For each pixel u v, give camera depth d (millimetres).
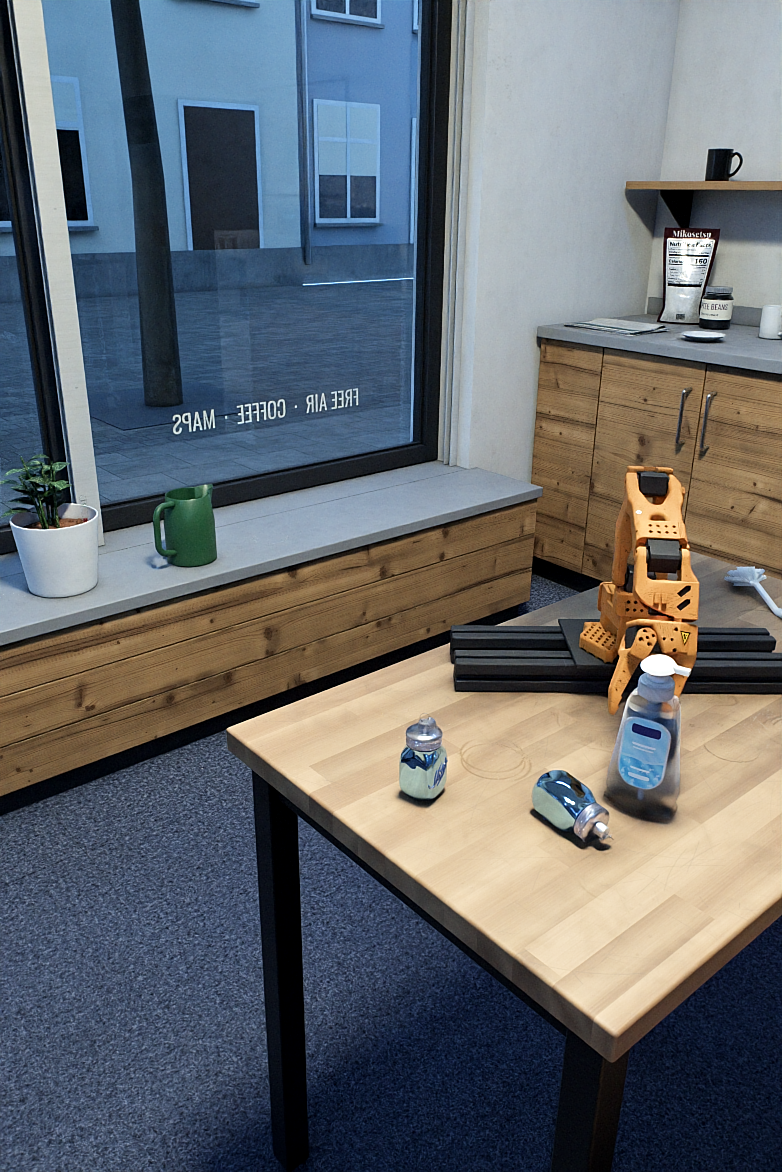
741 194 3116
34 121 2014
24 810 2157
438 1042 1581
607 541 3151
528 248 3011
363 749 1063
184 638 2267
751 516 2720
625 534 1095
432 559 2750
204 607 2277
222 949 1769
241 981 1698
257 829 1151
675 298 3169
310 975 1713
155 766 2328
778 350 2685
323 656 2586
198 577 2236
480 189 2809
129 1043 1572
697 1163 1389
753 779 1018
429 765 948
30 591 2139
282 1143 1349
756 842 918
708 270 3137
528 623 1381
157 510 2198
